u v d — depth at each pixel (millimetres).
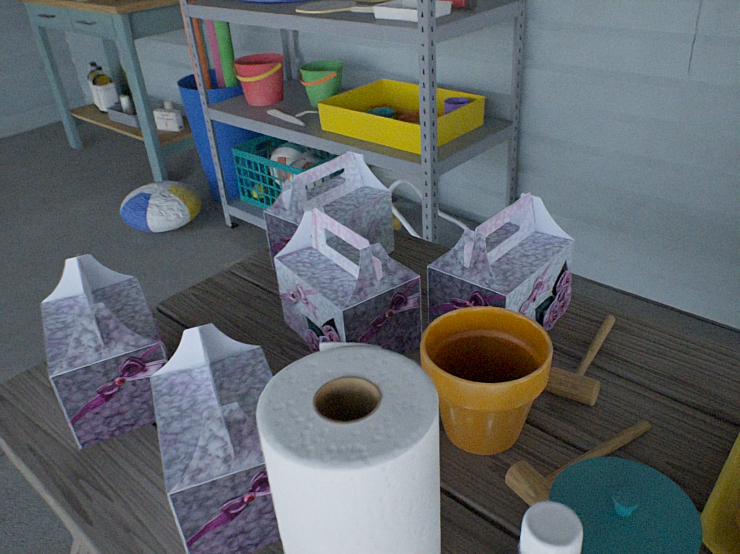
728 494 661
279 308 1024
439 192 2719
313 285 859
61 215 3228
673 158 2011
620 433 734
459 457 739
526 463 688
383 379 437
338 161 1069
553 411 791
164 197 2883
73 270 855
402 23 1866
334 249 944
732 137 1860
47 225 3139
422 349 702
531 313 882
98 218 3168
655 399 797
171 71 3738
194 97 2892
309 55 2897
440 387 680
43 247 2941
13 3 4165
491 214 2579
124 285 894
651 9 1854
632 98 2000
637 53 1933
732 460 672
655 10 1848
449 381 665
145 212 2842
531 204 916
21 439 812
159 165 3413
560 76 2130
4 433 823
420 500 416
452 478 714
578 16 2004
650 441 740
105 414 785
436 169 2003
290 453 386
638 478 575
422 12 1753
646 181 2084
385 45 2587
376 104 2520
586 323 937
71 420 767
